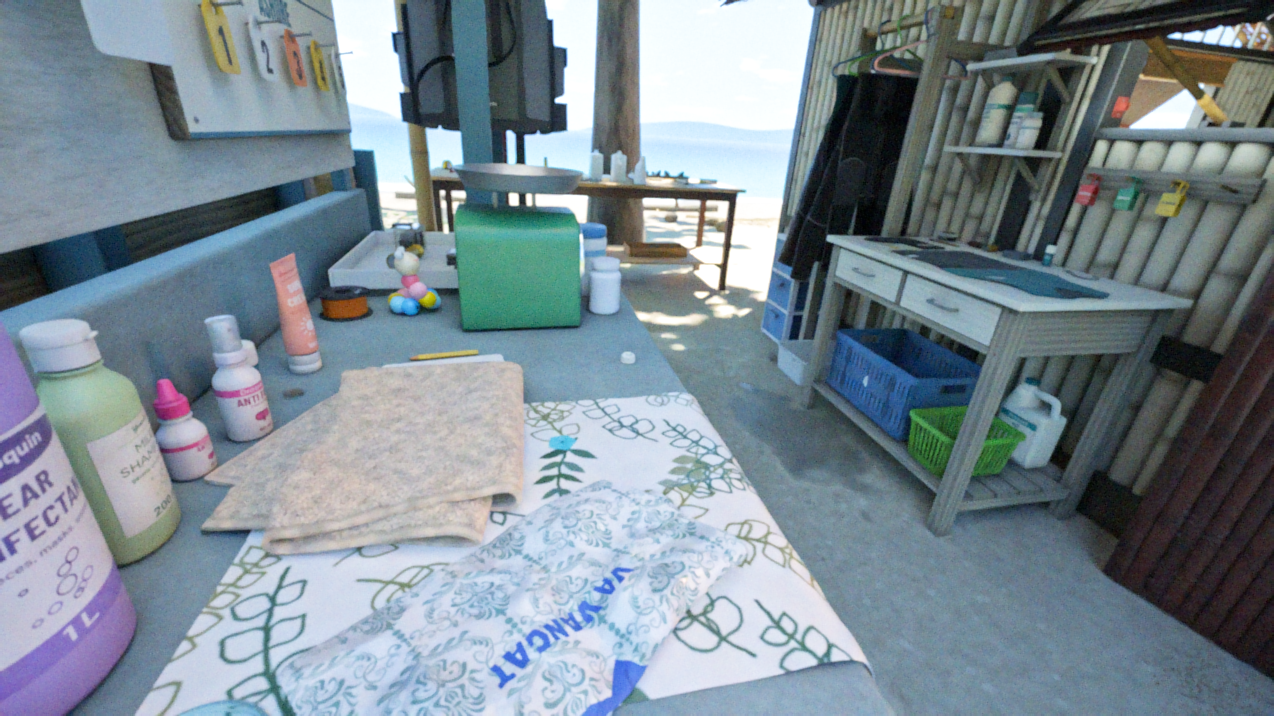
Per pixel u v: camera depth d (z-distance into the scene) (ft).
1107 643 4.358
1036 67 5.998
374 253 3.664
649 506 1.358
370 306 2.841
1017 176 6.554
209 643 1.006
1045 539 5.501
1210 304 4.793
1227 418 4.166
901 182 6.923
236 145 2.194
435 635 0.980
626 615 1.037
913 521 5.630
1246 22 3.529
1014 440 5.423
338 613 1.082
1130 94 5.569
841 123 7.555
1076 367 5.956
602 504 1.354
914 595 4.691
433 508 1.268
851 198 7.631
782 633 1.095
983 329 4.774
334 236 3.225
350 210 3.551
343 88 3.226
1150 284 5.233
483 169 2.796
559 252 2.557
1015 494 5.455
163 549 1.213
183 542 1.236
